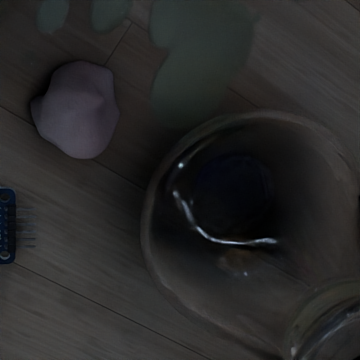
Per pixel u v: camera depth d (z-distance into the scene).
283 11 0.215
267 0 0.213
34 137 0.211
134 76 0.212
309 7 0.216
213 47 0.213
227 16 0.211
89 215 0.224
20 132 0.210
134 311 0.240
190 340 0.249
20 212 0.218
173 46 0.210
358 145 0.237
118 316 0.239
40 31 0.201
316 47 0.221
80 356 0.241
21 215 0.215
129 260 0.233
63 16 0.201
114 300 0.236
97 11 0.202
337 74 0.226
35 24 0.200
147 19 0.207
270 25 0.216
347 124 0.233
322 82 0.226
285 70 0.222
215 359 0.254
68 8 0.201
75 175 0.218
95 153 0.197
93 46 0.206
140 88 0.213
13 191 0.213
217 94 0.219
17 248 0.217
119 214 0.226
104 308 0.237
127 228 0.228
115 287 0.235
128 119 0.216
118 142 0.218
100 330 0.239
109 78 0.203
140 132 0.218
